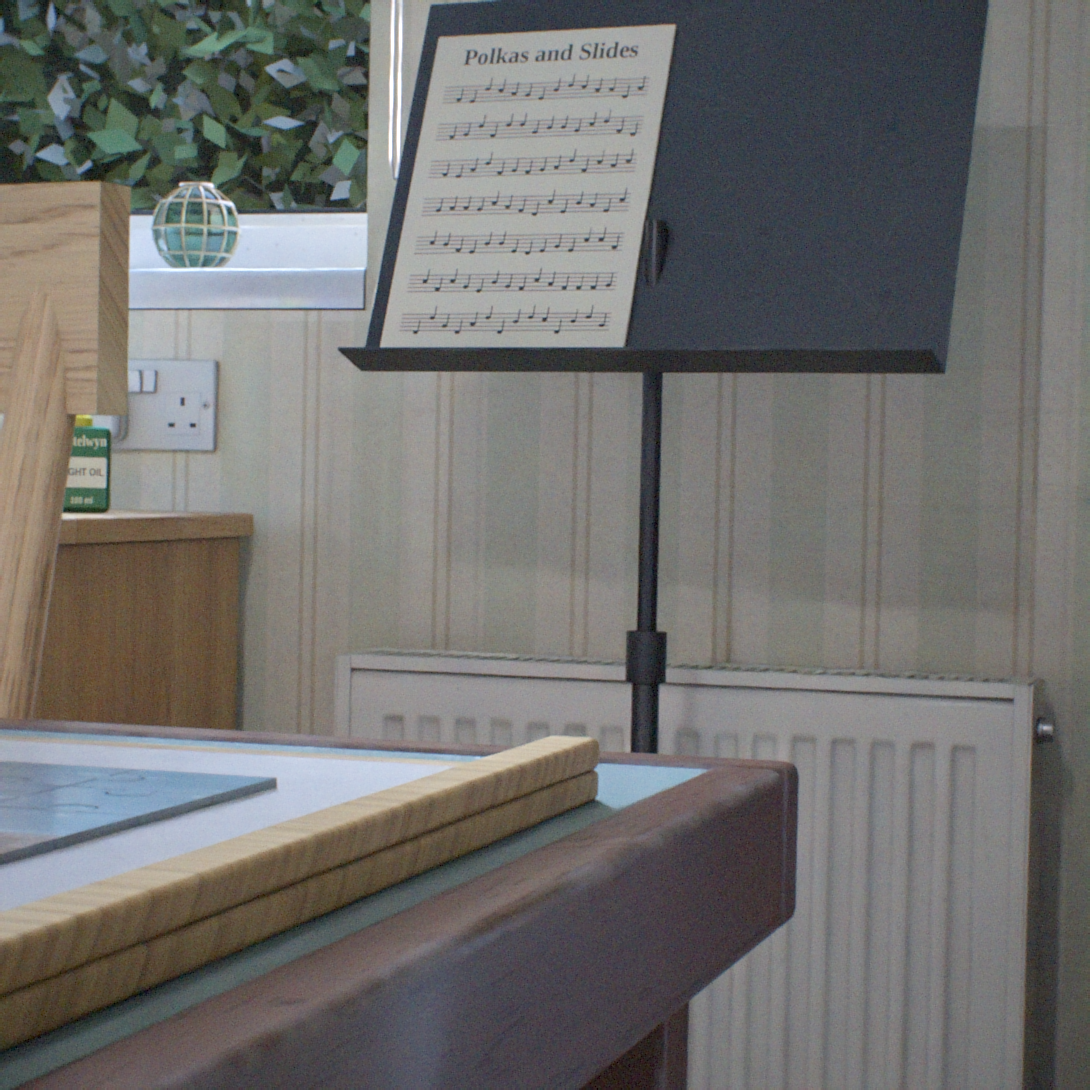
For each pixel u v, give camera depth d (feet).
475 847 1.789
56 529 2.840
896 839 6.759
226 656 7.591
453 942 1.439
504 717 7.083
